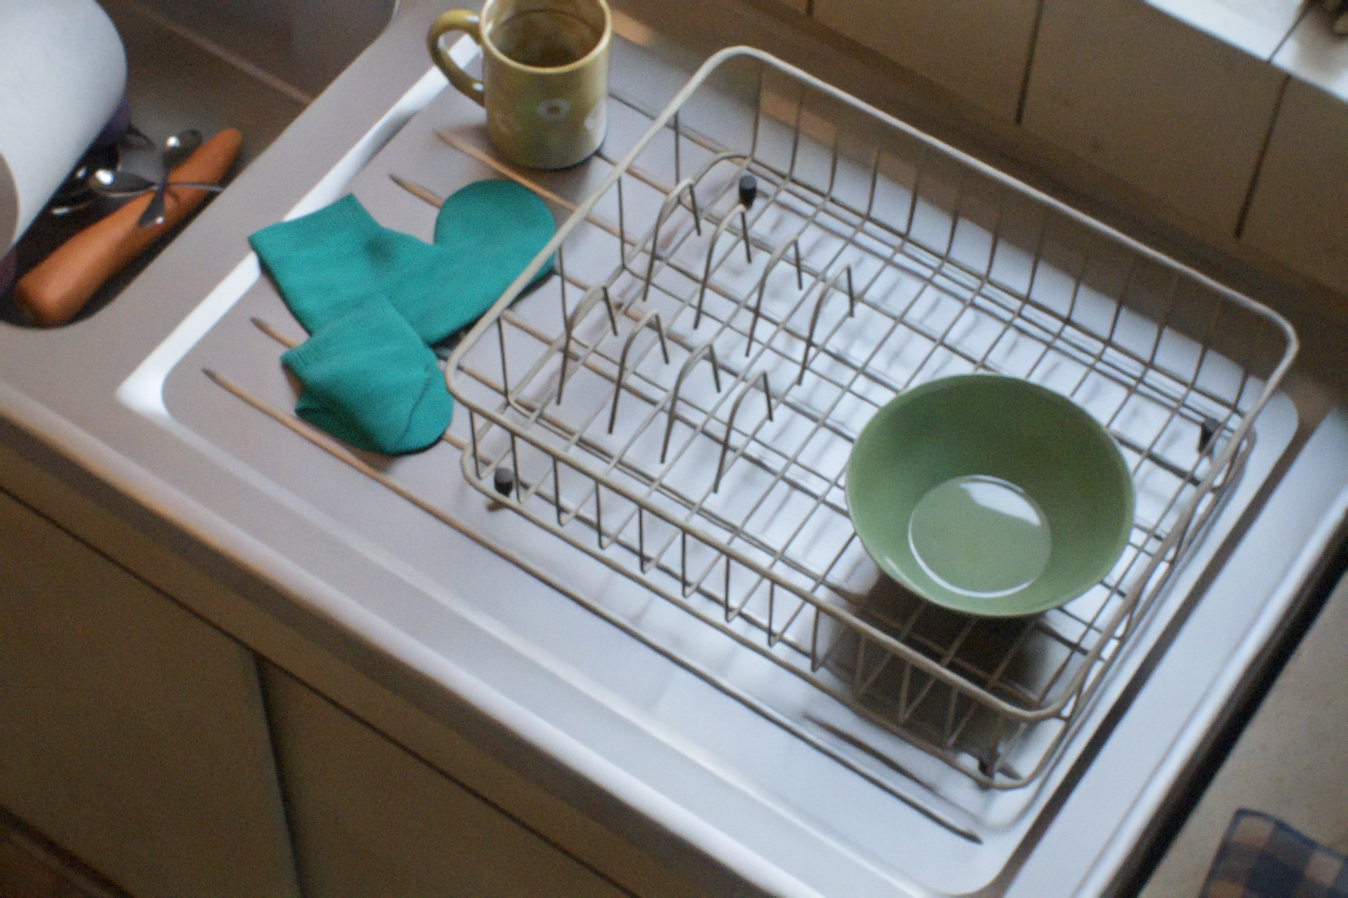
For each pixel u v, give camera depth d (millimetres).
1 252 1729
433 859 1903
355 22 1905
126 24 2030
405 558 1595
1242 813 1503
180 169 1924
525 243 1711
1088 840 1501
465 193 1736
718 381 1626
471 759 1666
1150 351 1691
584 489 1625
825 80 1796
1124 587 1594
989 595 1560
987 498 1595
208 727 1919
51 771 2213
